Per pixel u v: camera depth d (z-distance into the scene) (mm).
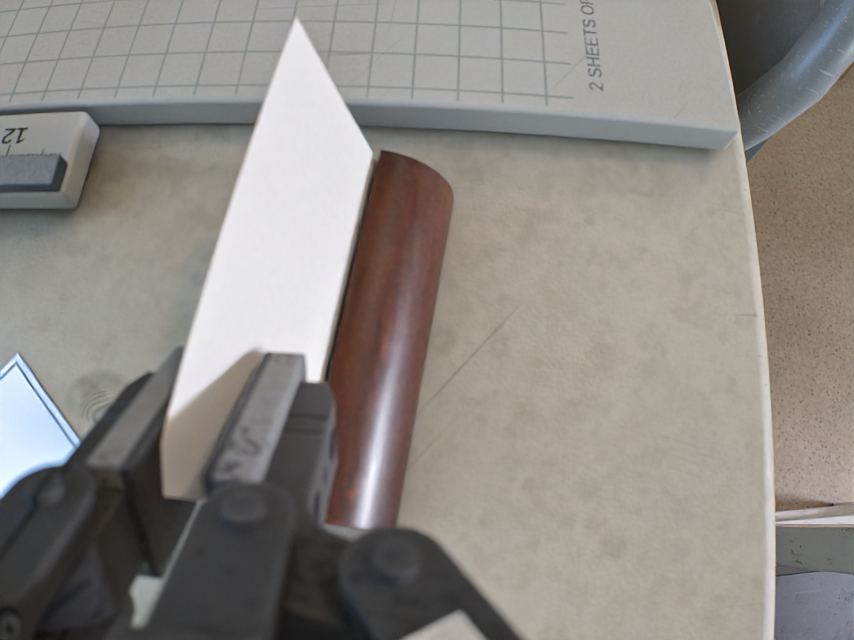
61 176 150
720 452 147
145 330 155
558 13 172
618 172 172
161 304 157
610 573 138
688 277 162
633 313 159
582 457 147
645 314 159
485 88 162
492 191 169
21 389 149
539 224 166
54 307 157
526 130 169
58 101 160
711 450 147
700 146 170
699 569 138
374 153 173
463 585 58
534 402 151
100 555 68
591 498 144
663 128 163
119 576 72
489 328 157
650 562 139
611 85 163
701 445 148
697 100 163
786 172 1035
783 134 1062
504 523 142
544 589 137
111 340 154
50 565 57
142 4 172
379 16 170
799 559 347
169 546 85
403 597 57
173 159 172
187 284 159
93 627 69
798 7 218
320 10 171
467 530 141
